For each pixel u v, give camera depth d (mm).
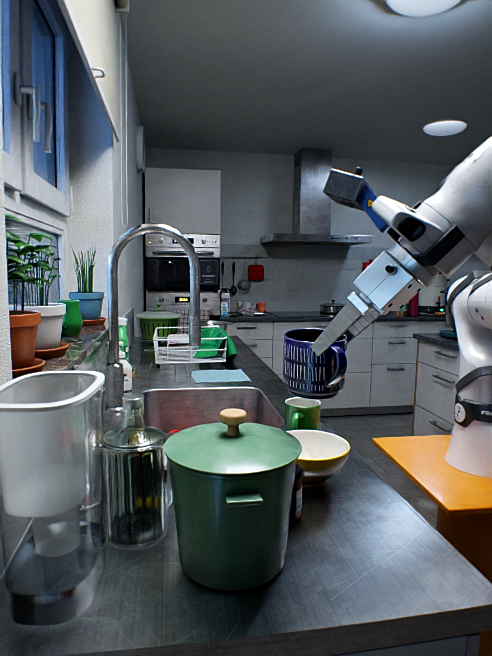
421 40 2118
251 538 529
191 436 592
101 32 1338
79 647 452
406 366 4125
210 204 3680
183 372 1769
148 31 2078
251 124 3436
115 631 475
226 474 503
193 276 1245
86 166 1736
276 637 477
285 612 508
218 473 503
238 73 2536
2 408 432
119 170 2004
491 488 816
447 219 522
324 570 583
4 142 1061
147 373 1744
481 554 874
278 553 561
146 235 3632
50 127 1199
